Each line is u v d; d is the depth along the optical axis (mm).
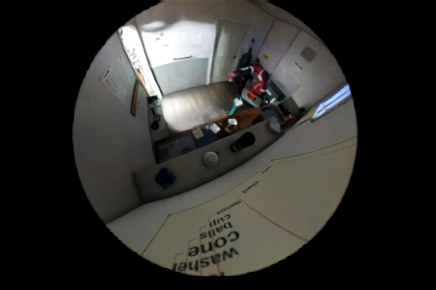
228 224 87
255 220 74
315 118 308
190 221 120
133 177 368
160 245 51
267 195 113
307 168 99
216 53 1781
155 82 1695
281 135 657
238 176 315
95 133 175
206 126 1098
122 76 418
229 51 1819
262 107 1452
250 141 357
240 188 199
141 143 624
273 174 172
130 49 2184
